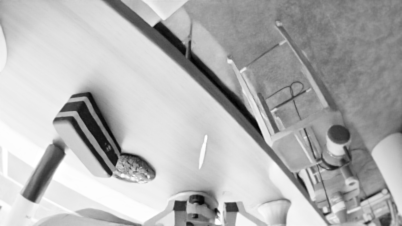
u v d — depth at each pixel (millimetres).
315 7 845
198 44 1199
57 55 200
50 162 309
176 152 289
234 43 1143
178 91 210
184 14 1075
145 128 263
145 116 246
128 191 431
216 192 364
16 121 317
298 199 346
